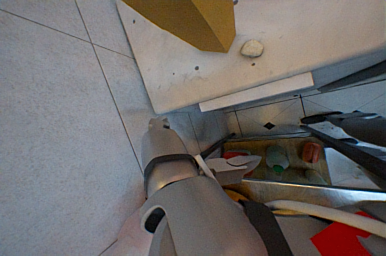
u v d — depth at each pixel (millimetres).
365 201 195
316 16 192
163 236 50
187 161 97
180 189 68
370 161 277
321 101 803
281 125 948
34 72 236
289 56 219
